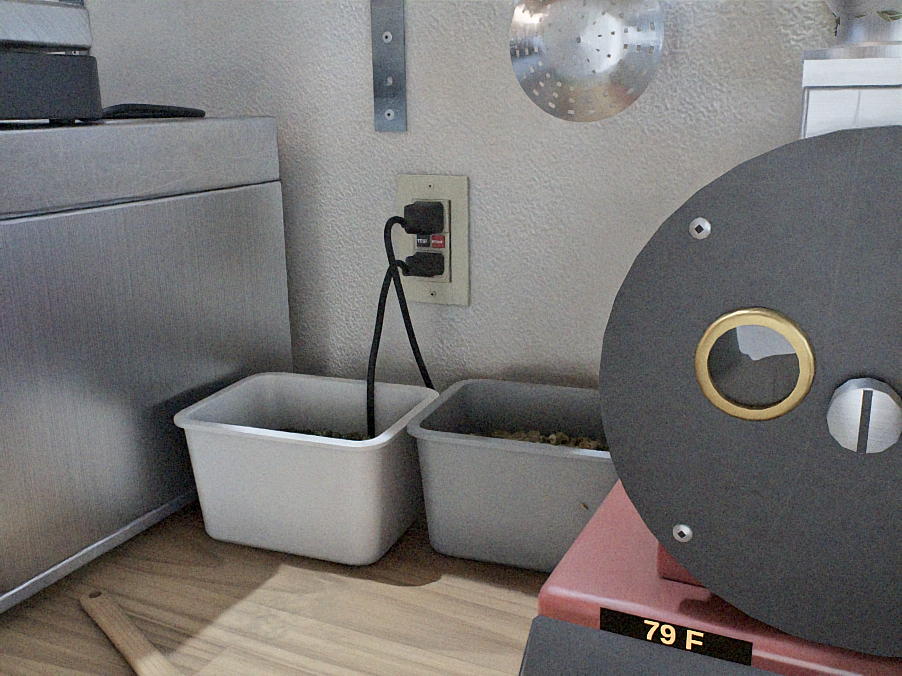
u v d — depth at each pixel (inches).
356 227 32.69
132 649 20.72
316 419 29.19
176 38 34.17
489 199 30.16
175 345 26.61
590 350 29.87
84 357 23.54
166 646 21.45
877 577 12.70
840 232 11.84
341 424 28.89
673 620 14.03
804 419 12.62
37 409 22.36
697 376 12.91
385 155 31.47
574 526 23.55
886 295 11.78
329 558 25.08
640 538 16.51
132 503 25.65
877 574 12.69
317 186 33.00
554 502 23.53
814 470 12.73
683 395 13.30
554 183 29.04
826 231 11.91
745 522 13.35
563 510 23.52
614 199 28.31
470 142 29.96
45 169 21.87
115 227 24.06
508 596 23.40
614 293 29.04
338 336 34.20
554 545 23.95
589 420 27.37
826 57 12.70
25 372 21.93
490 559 24.84
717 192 12.40
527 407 28.01
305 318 34.68
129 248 24.59
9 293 21.30
